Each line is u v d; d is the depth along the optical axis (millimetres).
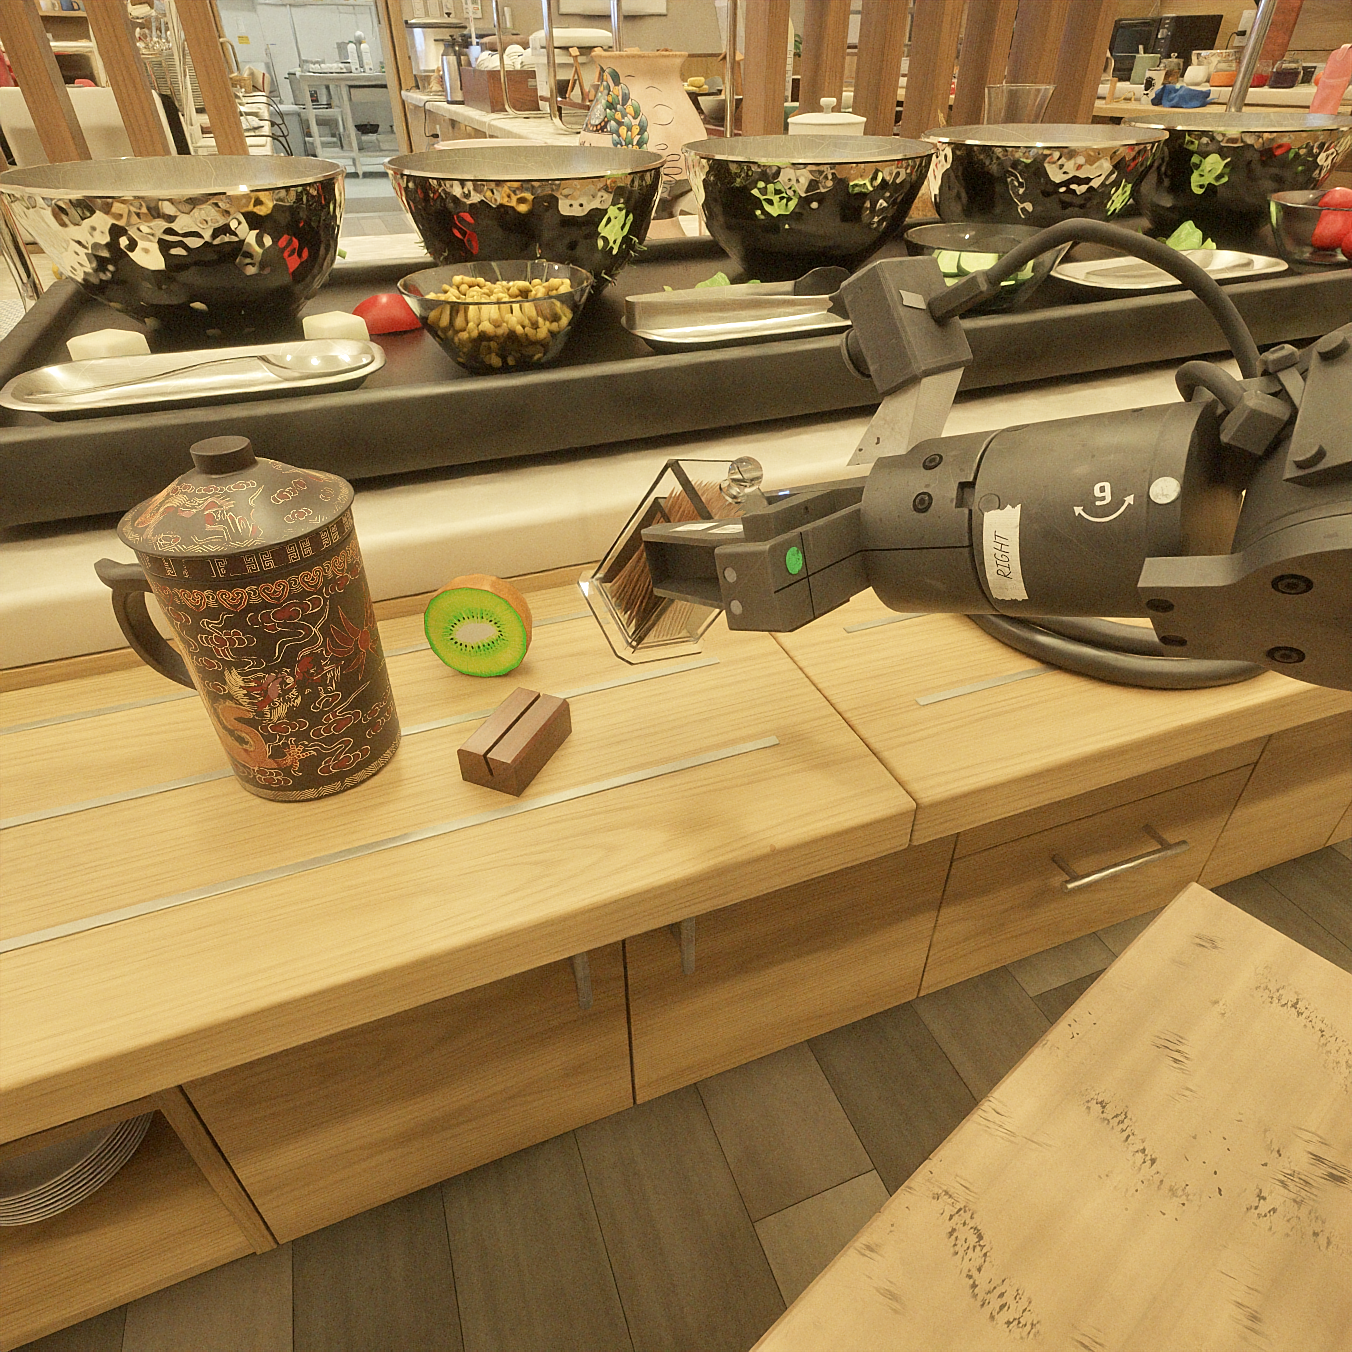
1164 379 709
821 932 881
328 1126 760
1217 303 249
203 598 326
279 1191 785
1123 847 1015
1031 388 696
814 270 665
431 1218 941
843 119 1306
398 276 829
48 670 463
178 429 477
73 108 1161
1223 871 1152
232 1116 708
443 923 335
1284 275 804
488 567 523
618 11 2023
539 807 385
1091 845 985
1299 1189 281
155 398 488
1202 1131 295
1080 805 928
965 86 1540
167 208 562
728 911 803
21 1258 813
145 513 332
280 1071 699
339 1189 817
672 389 567
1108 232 236
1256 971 346
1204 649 225
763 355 578
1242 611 207
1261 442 207
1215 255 801
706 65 6744
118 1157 842
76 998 311
